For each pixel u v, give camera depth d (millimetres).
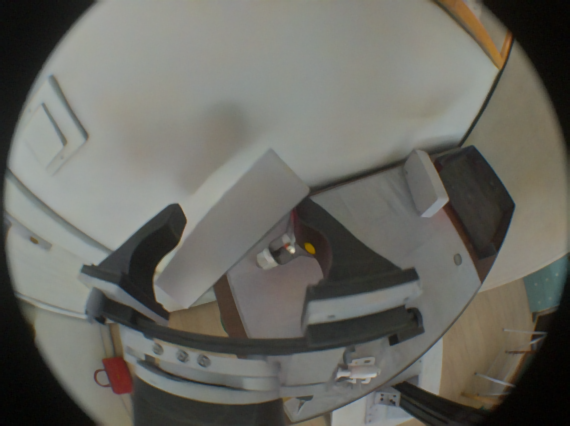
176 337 51
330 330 52
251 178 84
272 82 137
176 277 92
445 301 192
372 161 318
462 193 295
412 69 151
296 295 219
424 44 113
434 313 186
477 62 123
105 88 64
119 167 129
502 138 235
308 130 204
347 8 80
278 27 91
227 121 155
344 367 164
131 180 149
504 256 301
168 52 75
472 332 639
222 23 74
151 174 160
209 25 71
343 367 164
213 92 124
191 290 96
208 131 155
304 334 64
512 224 263
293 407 136
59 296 208
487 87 190
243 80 126
